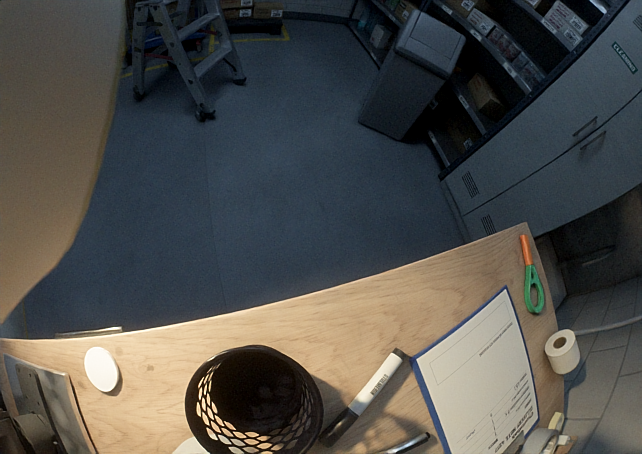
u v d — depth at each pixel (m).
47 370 0.116
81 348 0.161
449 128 1.645
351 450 0.206
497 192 1.183
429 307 0.290
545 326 0.341
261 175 1.288
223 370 0.204
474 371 0.270
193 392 0.131
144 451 0.142
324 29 2.066
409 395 0.244
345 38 2.082
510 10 0.949
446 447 0.223
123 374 0.171
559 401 0.295
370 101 1.423
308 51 1.826
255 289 1.082
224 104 1.395
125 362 0.177
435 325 0.284
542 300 0.344
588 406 0.285
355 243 1.296
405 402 0.240
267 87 1.538
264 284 1.101
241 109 1.413
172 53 0.895
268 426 0.179
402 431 0.226
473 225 1.396
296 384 0.212
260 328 0.233
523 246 0.376
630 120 0.360
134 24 0.698
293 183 1.322
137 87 1.152
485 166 1.221
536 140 0.882
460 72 1.351
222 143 1.294
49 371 0.117
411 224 1.438
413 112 1.394
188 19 1.187
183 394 0.186
